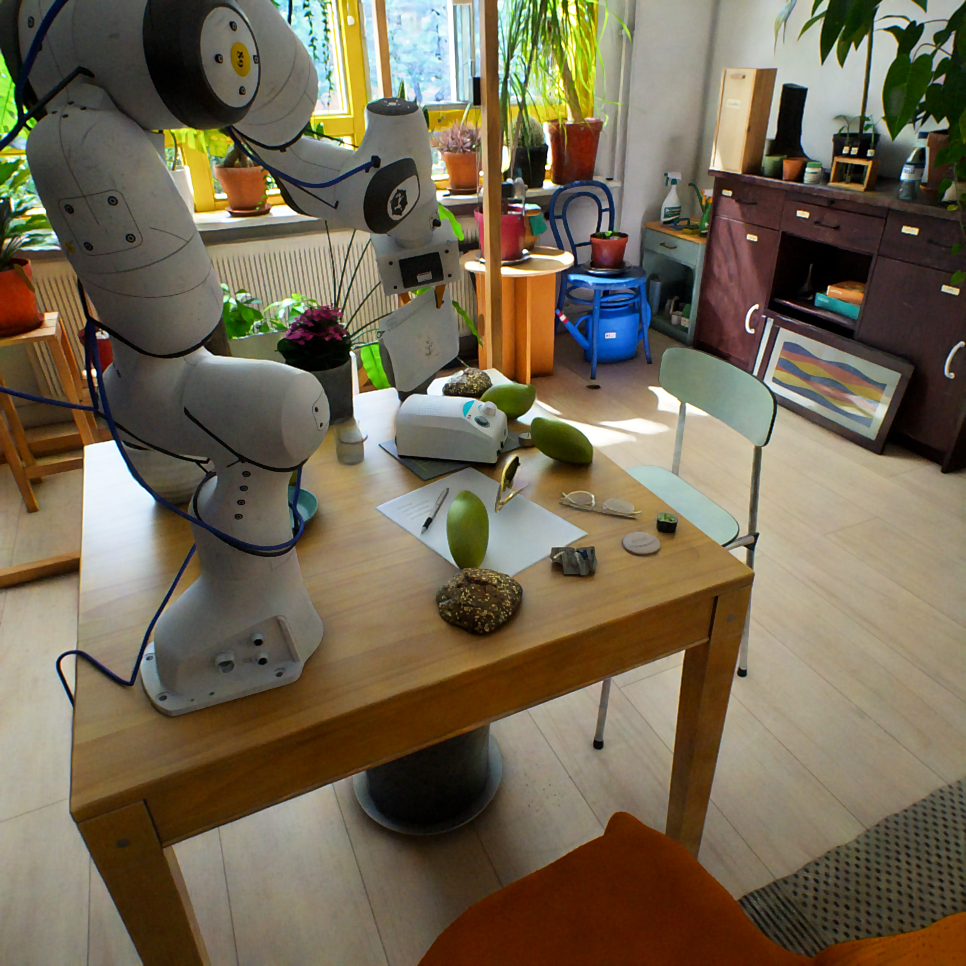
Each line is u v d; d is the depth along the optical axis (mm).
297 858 1502
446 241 1116
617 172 3867
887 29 2710
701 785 1291
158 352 679
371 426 1509
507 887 985
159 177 608
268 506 818
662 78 3781
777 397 3307
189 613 871
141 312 646
